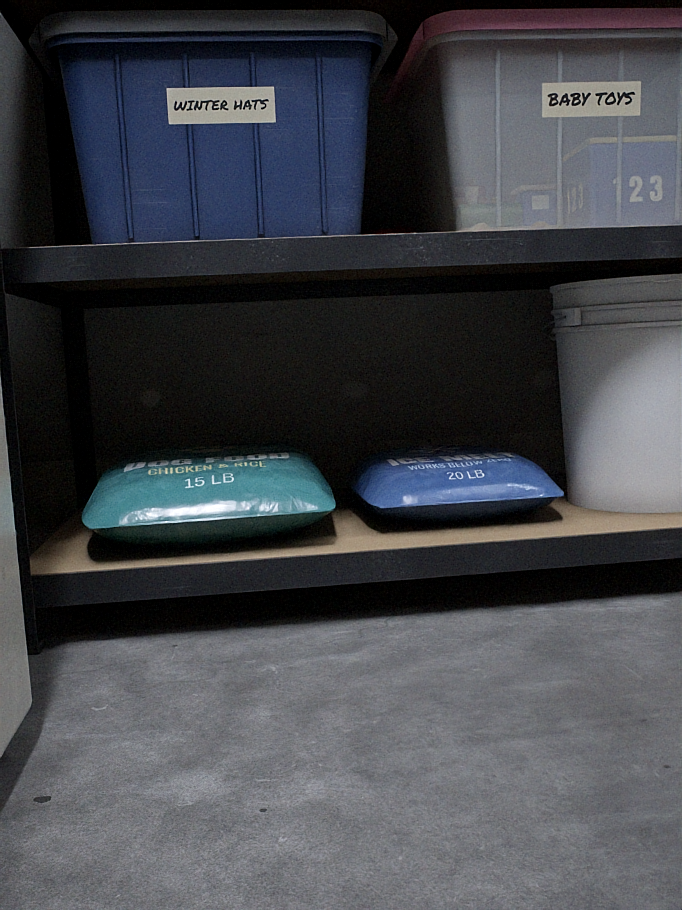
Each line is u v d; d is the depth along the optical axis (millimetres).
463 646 1157
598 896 619
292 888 647
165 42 1232
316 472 1392
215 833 728
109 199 1265
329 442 1837
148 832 735
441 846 693
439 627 1241
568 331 1452
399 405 1844
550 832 705
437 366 1844
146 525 1233
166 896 644
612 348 1391
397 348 1830
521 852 679
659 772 793
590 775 795
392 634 1221
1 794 812
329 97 1277
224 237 1297
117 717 979
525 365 1865
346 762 845
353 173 1306
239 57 1249
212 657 1163
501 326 1849
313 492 1287
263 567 1231
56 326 1747
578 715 924
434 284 1806
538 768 813
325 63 1266
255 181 1287
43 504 1783
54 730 951
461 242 1209
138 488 1270
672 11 1284
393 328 1824
